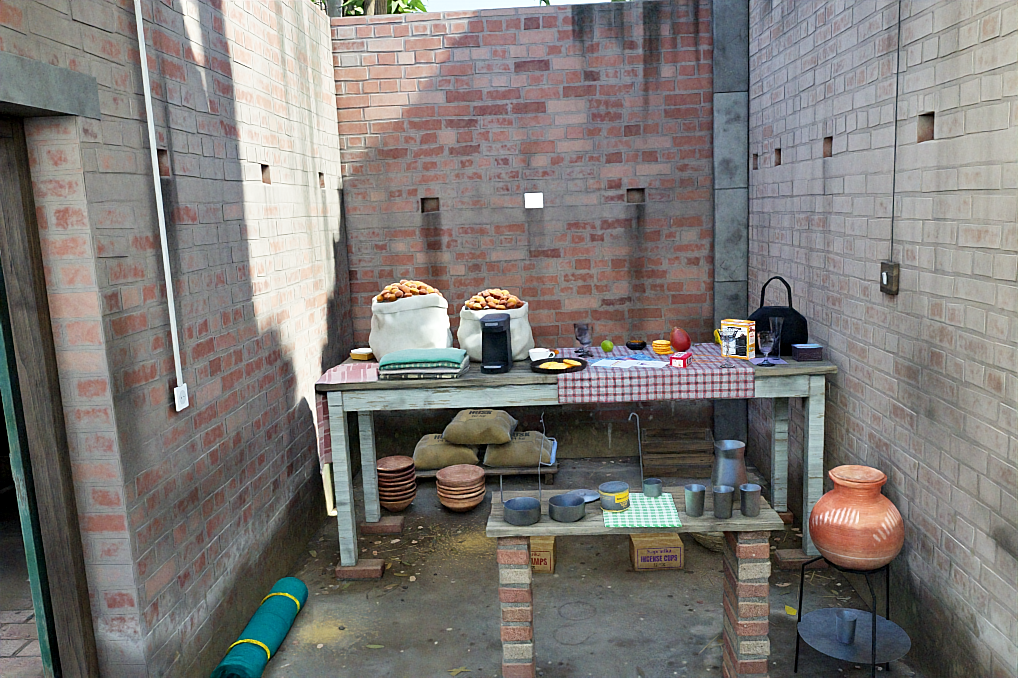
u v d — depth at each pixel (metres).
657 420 5.598
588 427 5.627
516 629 2.768
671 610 3.514
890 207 3.104
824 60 3.766
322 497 4.687
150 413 2.720
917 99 2.852
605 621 3.446
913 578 3.020
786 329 3.880
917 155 2.867
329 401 3.800
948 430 2.714
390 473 4.715
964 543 2.636
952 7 2.584
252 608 3.555
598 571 3.916
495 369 3.774
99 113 2.467
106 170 2.500
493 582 3.850
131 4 2.689
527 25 5.206
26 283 2.376
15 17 2.090
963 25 2.525
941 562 2.794
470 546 4.270
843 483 2.719
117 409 2.517
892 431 3.157
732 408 5.493
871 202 3.286
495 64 5.254
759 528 2.605
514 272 5.475
